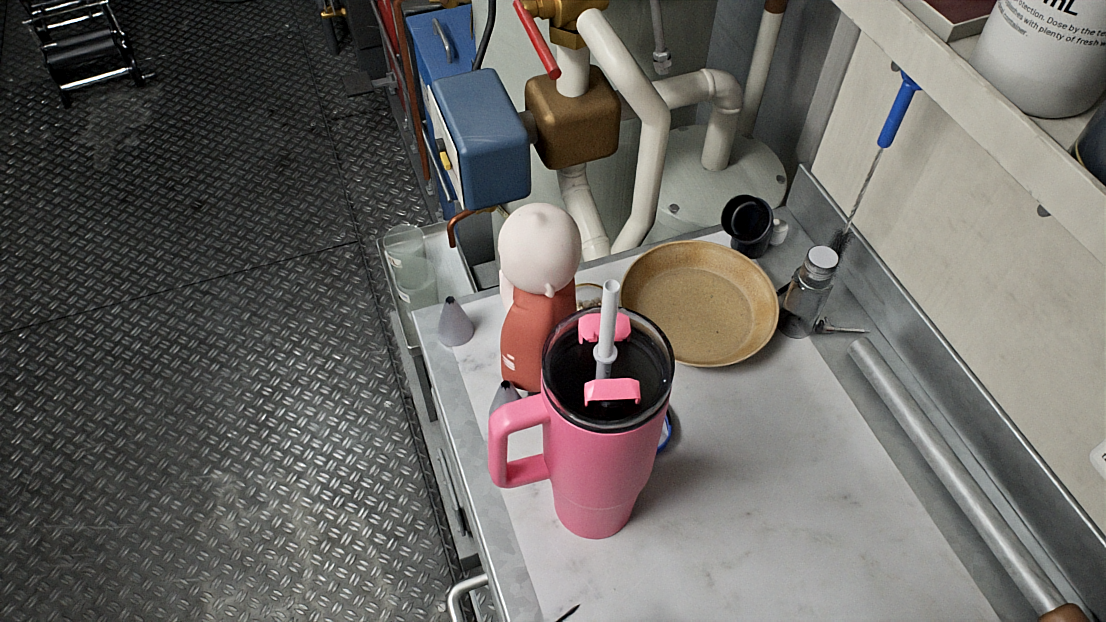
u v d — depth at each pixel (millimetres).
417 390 1627
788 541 608
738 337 719
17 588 1455
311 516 1536
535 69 1001
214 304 1854
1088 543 559
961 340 633
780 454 653
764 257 784
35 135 2222
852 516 620
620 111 807
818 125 1088
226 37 2503
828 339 724
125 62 2280
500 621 649
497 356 713
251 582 1459
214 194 2076
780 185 977
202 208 2045
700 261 768
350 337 1794
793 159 1173
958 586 586
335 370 1740
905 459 650
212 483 1579
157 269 1920
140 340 1792
